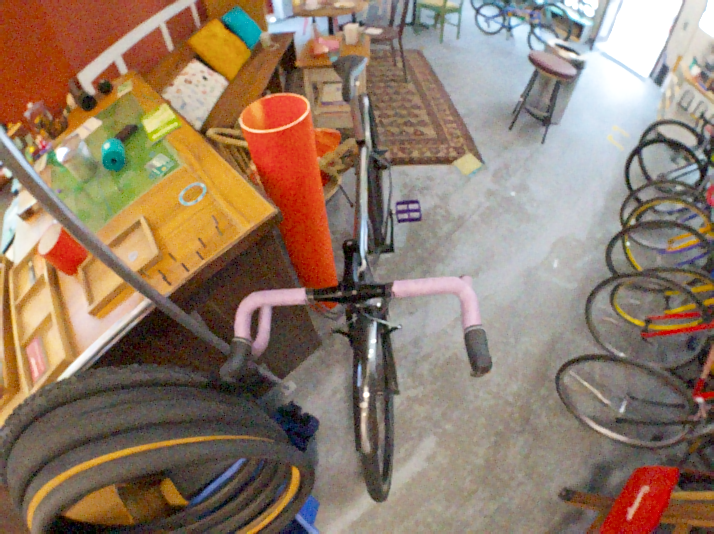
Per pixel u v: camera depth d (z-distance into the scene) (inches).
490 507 38.77
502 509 38.31
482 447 44.25
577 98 101.01
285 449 20.41
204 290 22.79
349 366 52.28
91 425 12.08
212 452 15.46
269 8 141.75
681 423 22.56
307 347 49.22
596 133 88.09
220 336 28.58
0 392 12.52
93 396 13.68
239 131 51.29
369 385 24.60
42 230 22.41
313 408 48.73
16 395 14.06
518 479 40.70
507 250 63.16
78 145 22.48
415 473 42.86
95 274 19.21
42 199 8.02
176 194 23.14
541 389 48.33
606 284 42.16
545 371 49.93
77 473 10.36
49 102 38.15
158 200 22.94
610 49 157.23
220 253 20.07
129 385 15.71
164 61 65.18
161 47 65.71
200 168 24.56
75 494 9.49
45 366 14.79
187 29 75.58
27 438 10.04
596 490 37.04
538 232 65.46
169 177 24.30
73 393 12.95
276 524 27.71
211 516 27.41
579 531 33.48
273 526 27.61
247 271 25.45
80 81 41.18
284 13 141.80
